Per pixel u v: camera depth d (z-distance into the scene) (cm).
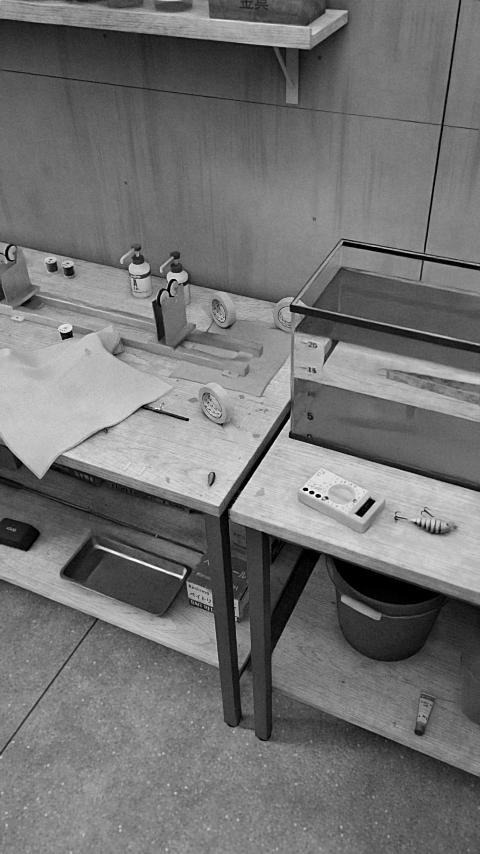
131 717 180.0
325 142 142.8
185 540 195.4
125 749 174.1
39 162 175.7
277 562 189.1
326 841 158.1
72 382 143.3
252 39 118.9
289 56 135.2
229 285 173.7
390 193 143.4
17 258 166.2
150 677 187.8
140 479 128.0
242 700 182.5
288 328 160.1
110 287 177.4
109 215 176.4
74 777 169.7
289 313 166.6
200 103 149.0
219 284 174.8
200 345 158.0
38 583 186.2
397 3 123.3
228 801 164.7
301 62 135.6
